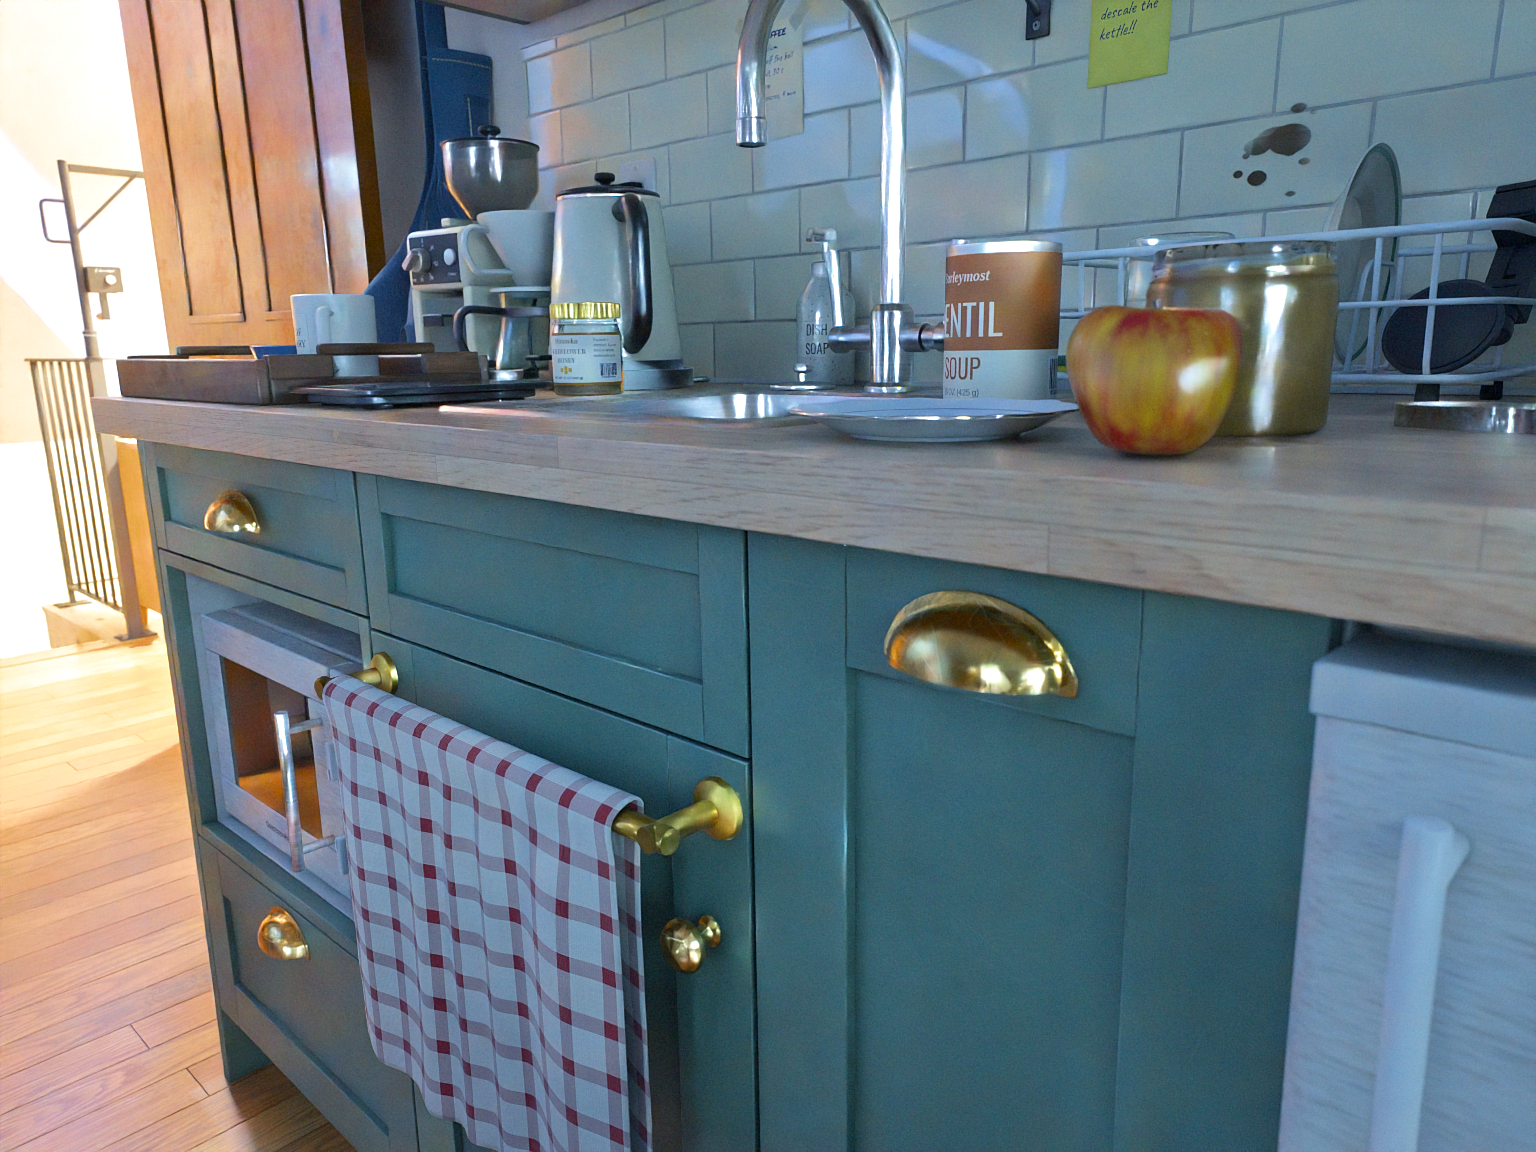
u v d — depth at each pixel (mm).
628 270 1183
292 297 1131
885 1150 607
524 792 675
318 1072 1198
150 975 1686
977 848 527
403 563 884
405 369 1263
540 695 761
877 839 572
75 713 2908
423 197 1652
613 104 1443
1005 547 432
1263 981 430
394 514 865
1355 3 843
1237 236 929
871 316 1026
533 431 658
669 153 1386
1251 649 411
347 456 816
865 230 1195
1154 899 457
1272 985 428
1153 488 385
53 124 3573
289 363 1010
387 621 904
